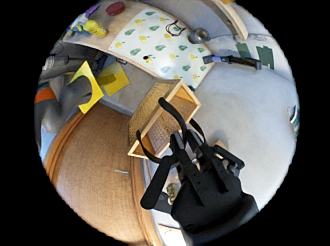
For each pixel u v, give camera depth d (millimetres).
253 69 150
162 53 302
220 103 298
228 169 60
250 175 83
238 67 230
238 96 225
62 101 125
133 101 1216
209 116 329
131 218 158
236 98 232
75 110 465
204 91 408
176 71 374
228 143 211
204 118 350
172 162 69
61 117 113
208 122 323
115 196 283
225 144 219
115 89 999
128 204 279
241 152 154
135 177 508
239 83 225
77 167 221
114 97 1072
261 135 107
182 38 264
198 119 379
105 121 863
